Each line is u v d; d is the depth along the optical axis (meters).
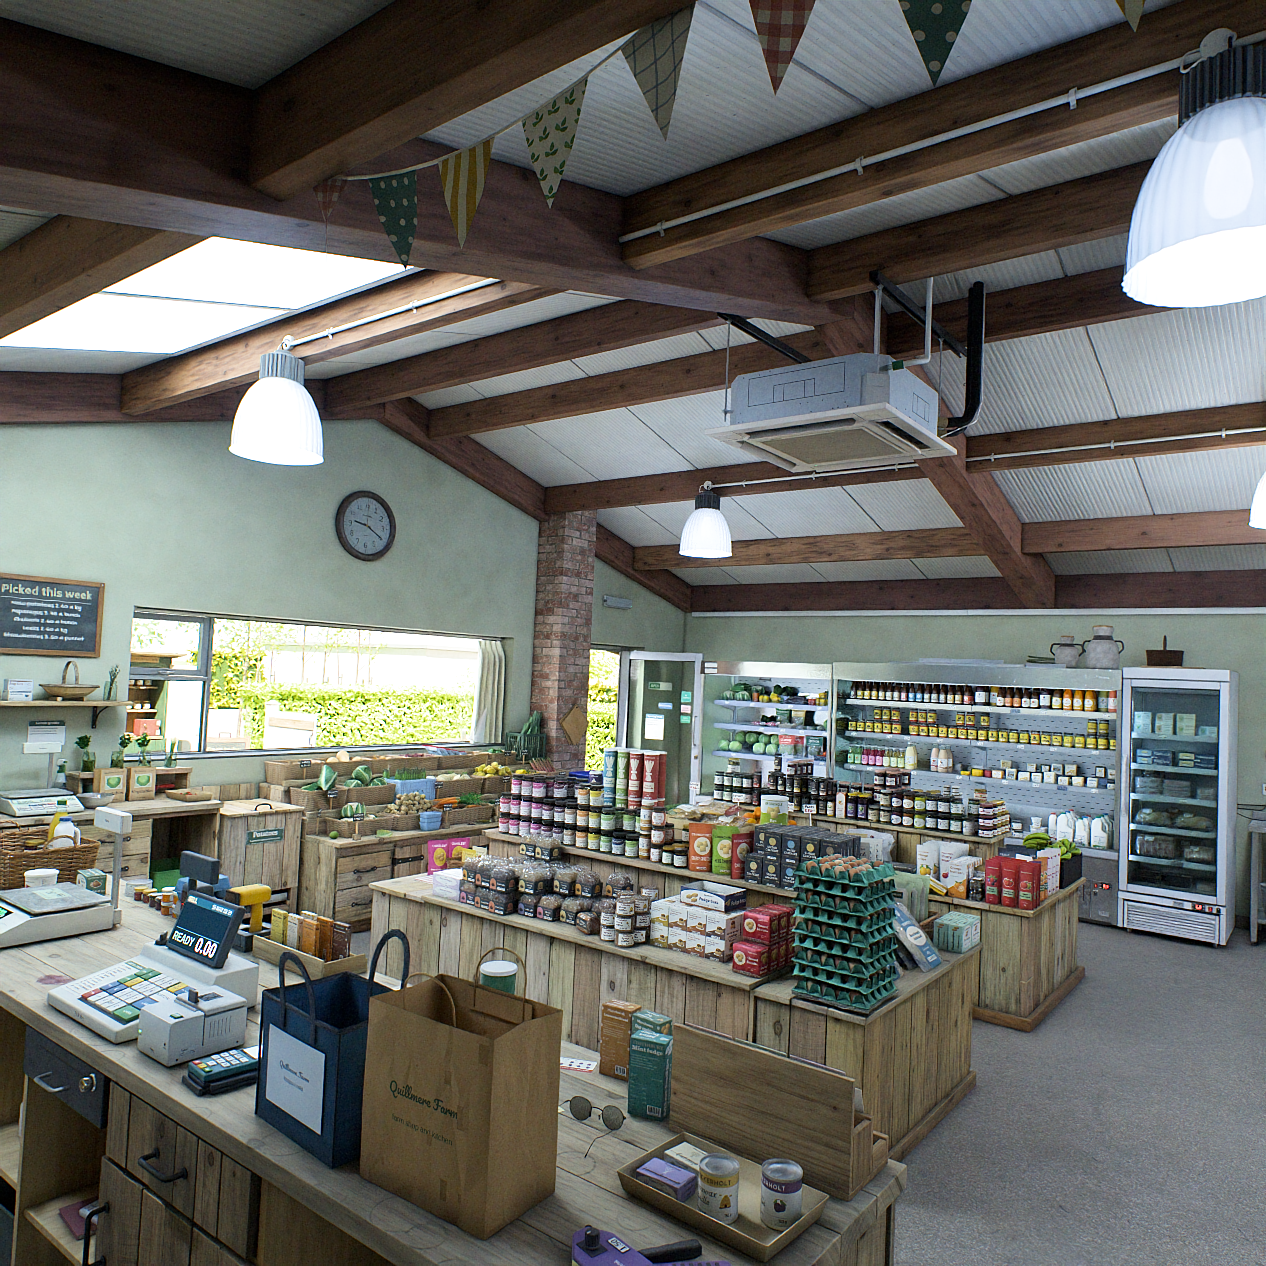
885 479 6.730
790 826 4.142
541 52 1.679
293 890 6.140
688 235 3.165
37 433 5.471
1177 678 6.984
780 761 6.594
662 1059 1.824
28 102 1.836
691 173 3.172
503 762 8.150
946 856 5.448
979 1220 3.151
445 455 7.795
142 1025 2.019
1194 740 6.961
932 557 7.981
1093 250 4.496
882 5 2.144
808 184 2.896
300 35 1.989
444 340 5.824
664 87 1.617
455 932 4.531
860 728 8.829
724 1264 1.332
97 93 1.937
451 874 4.668
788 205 2.934
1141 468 6.326
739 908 3.963
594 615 9.547
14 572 5.383
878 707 8.868
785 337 5.665
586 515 8.911
